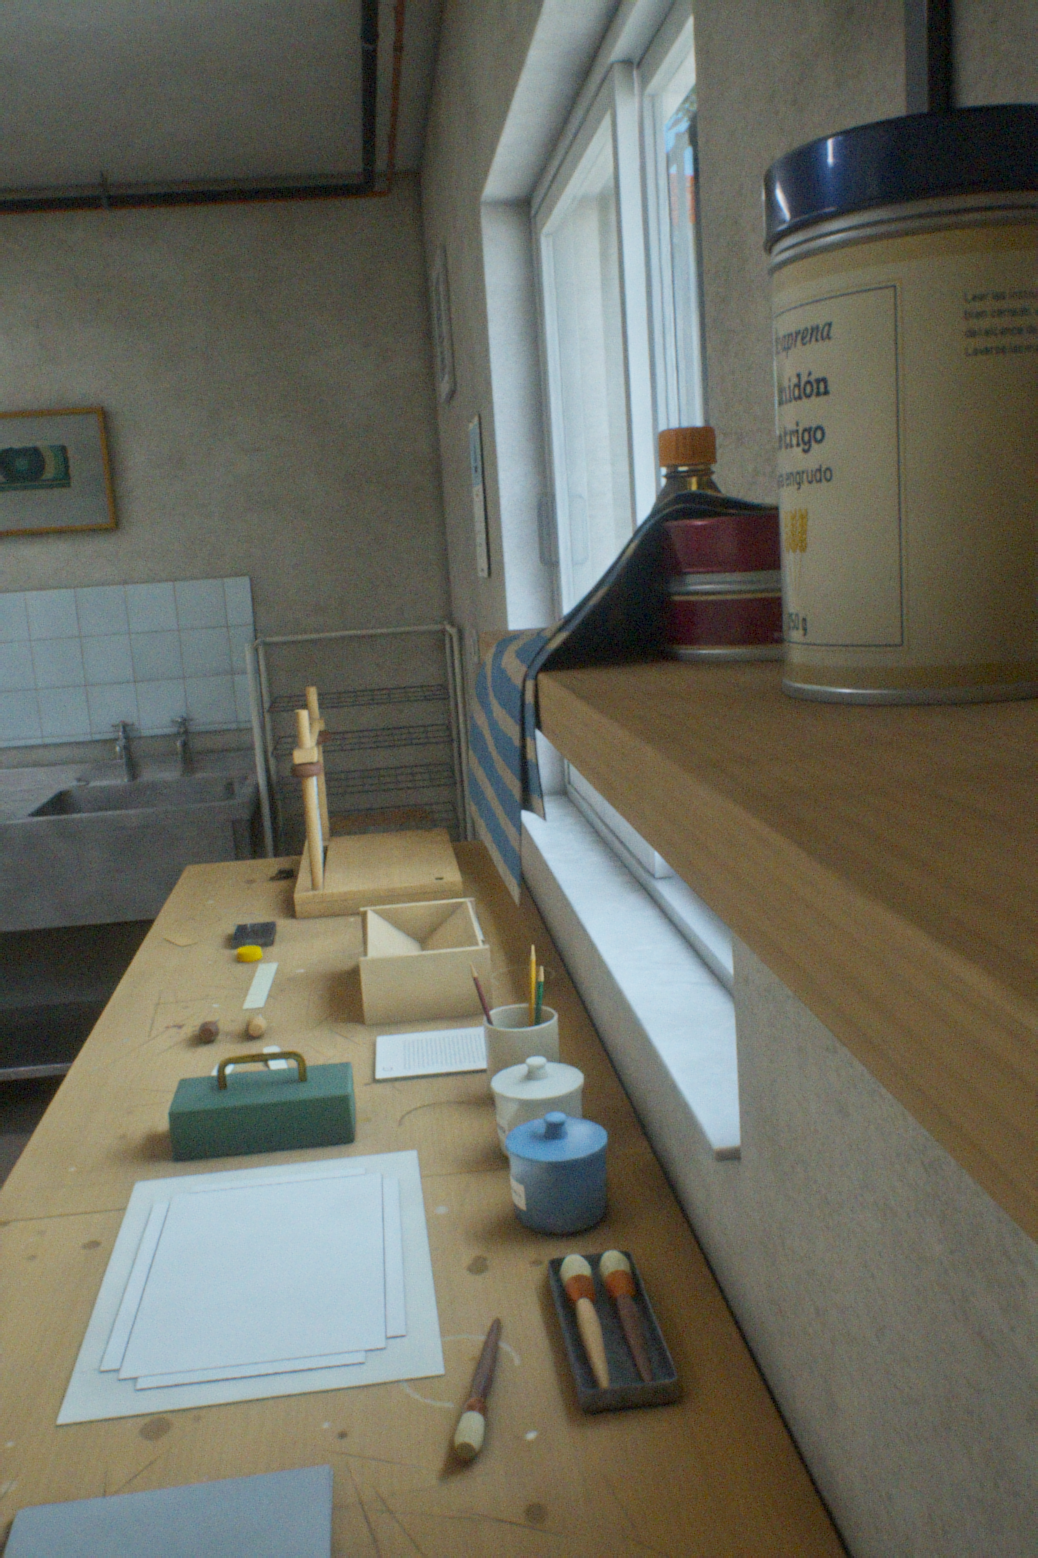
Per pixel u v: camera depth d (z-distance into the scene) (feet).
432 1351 3.699
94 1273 4.244
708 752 0.902
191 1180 4.827
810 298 1.062
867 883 0.551
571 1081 4.790
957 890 0.532
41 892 12.360
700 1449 3.238
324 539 14.096
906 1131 2.365
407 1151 4.941
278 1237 4.368
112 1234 4.485
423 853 9.106
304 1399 3.536
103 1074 5.918
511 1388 3.522
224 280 13.606
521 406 8.375
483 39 7.272
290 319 13.725
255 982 7.045
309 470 13.973
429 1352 3.695
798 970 0.620
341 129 12.132
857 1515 2.832
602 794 1.142
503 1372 3.592
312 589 14.164
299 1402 3.524
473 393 9.663
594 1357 3.536
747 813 0.704
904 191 0.993
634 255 5.696
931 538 1.032
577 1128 4.397
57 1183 4.889
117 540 13.898
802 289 1.069
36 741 14.108
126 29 9.555
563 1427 3.353
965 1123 0.447
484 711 1.903
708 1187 4.024
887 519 1.044
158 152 12.436
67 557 13.876
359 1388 3.566
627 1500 3.084
